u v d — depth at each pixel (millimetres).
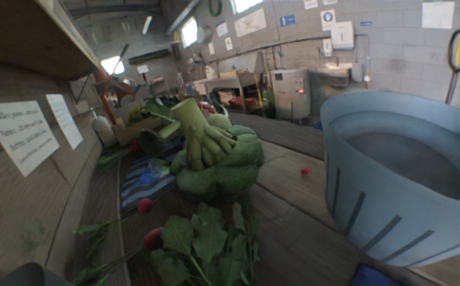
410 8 683
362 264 110
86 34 3450
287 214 201
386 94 196
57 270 113
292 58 2252
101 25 3677
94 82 1081
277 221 196
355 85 1679
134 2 4026
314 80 2153
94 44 3794
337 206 151
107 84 885
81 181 349
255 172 212
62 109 363
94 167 499
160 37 5305
